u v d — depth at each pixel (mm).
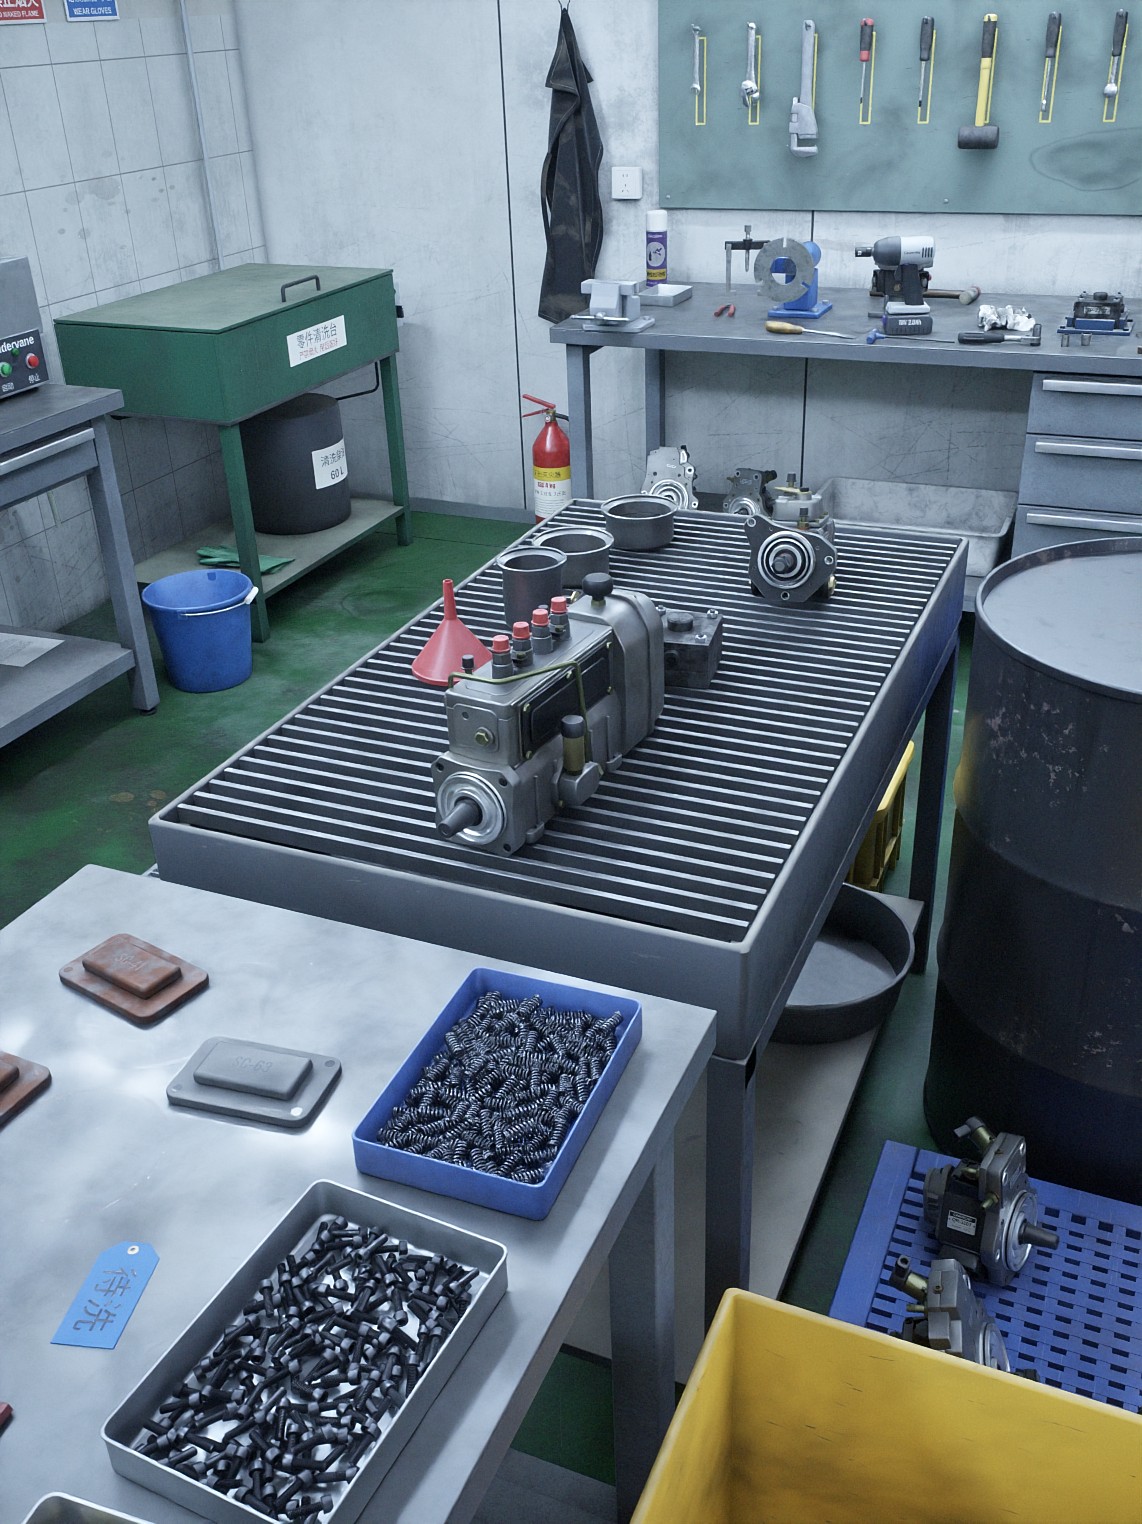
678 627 1839
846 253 4163
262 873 1547
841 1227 2125
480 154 4469
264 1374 930
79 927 1408
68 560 4283
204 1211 1071
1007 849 1913
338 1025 1258
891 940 2413
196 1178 1101
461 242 4626
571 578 2144
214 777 1675
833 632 1982
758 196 4173
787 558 2002
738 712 1788
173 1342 925
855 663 1891
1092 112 3743
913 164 3969
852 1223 2131
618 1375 1416
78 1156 1127
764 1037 1455
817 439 4446
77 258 4126
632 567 2234
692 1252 1888
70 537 4275
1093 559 2113
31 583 4159
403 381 4942
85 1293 1006
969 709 1991
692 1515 1343
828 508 4236
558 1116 1119
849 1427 1386
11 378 3302
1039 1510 1332
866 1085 2395
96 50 4071
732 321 3828
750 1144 1475
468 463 4985
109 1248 1041
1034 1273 1878
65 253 4080
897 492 4216
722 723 1769
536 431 4823
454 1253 1014
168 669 3869
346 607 4364
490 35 4293
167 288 4269
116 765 3504
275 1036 1248
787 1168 2015
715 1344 1322
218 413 3824
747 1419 1442
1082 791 1783
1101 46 3671
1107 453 3421
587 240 4362
